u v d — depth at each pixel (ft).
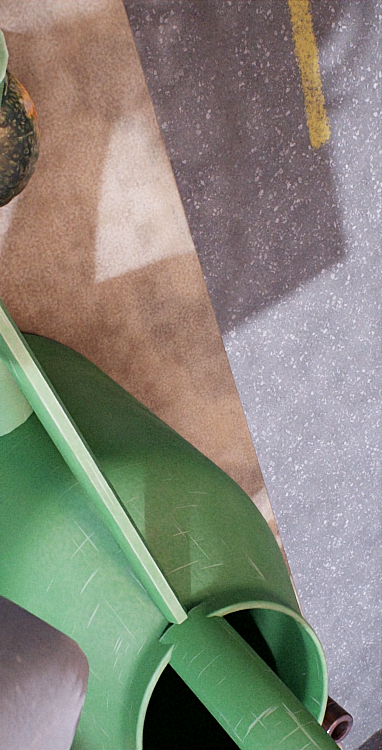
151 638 1.124
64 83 1.458
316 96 5.142
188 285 1.762
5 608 0.166
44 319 1.609
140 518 1.176
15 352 0.899
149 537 1.167
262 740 1.019
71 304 1.628
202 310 1.807
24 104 1.281
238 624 1.666
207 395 1.906
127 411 1.372
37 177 1.495
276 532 2.216
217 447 1.984
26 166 1.310
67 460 0.994
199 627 1.107
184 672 1.088
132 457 1.228
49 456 1.235
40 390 0.925
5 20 1.366
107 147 1.546
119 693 1.142
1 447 1.285
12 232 1.508
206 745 1.579
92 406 1.343
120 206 1.606
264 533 1.338
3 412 1.247
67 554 1.158
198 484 1.256
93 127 1.517
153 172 1.617
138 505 1.184
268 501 2.153
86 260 1.610
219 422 1.957
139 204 1.627
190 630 1.106
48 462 1.227
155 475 1.220
